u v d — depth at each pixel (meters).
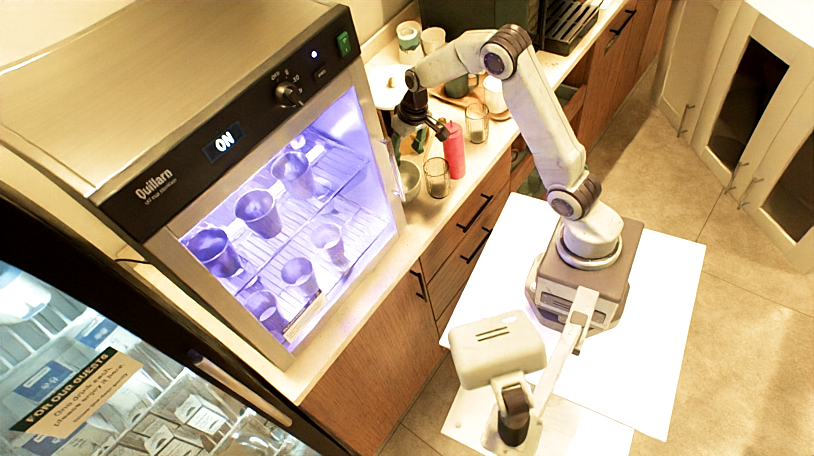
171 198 0.620
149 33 0.750
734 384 1.751
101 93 0.673
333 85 0.769
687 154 2.371
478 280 1.224
